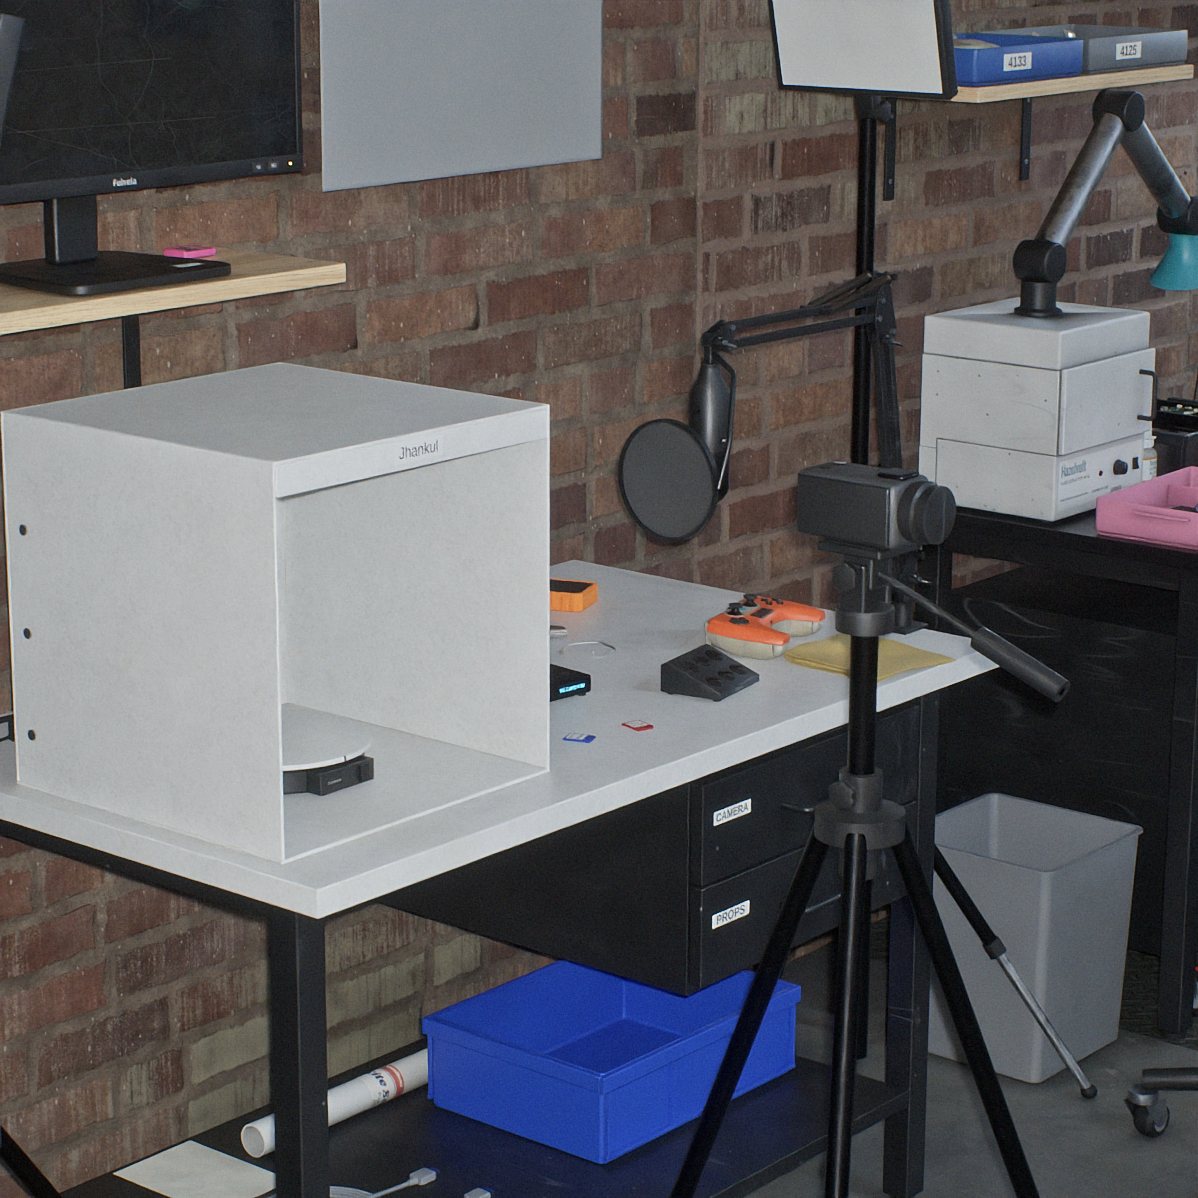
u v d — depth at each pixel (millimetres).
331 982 4029
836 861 3718
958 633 4727
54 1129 3685
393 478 3347
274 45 3447
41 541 3131
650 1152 3746
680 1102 3808
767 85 4449
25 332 3456
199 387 3275
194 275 3334
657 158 4278
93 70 3250
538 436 3179
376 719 3435
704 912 3522
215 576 2970
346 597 3430
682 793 3502
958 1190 4038
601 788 3230
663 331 4351
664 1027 4115
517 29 3830
